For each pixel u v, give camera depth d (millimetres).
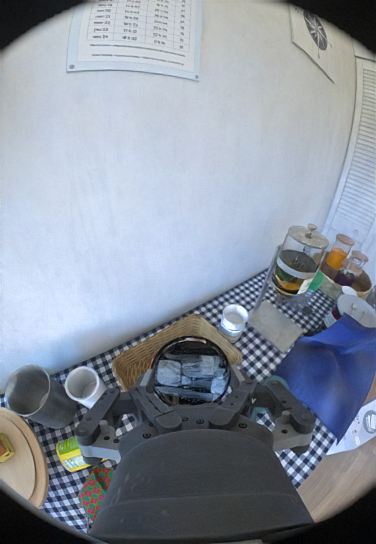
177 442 52
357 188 877
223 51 247
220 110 335
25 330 343
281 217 731
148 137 298
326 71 384
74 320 415
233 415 86
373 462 480
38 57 118
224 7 160
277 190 613
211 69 266
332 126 613
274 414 111
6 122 155
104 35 142
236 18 190
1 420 253
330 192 963
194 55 229
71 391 357
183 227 463
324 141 635
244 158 450
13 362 355
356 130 716
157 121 288
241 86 320
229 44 238
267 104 384
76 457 247
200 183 419
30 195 238
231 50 250
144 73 222
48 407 282
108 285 424
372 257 928
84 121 225
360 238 964
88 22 110
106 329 495
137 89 235
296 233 415
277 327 602
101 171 287
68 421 343
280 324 612
